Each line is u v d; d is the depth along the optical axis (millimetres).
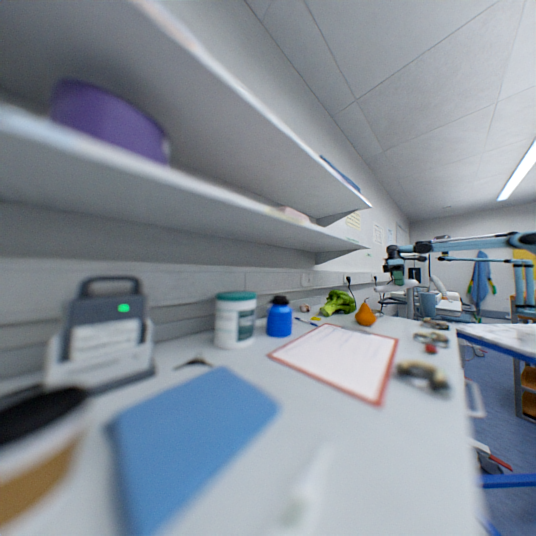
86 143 169
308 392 263
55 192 257
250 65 683
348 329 537
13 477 110
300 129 912
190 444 170
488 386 1290
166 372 307
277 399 247
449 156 1528
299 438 190
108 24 217
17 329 304
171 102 317
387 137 1326
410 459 171
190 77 275
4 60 257
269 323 489
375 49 805
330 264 1118
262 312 680
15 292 269
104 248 383
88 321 253
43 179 219
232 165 504
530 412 994
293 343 433
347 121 1192
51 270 294
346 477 155
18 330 304
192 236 515
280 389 268
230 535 120
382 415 223
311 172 532
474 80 926
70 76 277
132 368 280
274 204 764
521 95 999
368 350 401
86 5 201
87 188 242
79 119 223
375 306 1785
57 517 127
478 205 2599
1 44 238
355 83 951
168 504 127
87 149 169
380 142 1378
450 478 156
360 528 124
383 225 2071
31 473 116
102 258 380
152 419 199
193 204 294
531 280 621
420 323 637
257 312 662
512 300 1053
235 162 490
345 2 666
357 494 143
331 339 463
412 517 130
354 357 367
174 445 169
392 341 457
